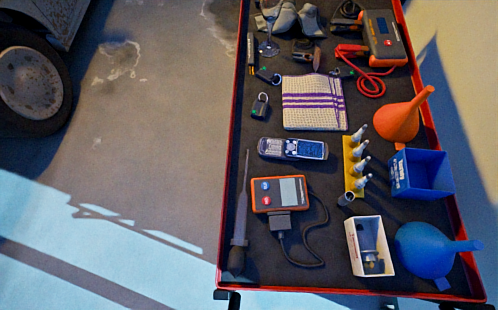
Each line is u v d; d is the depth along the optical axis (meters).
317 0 0.791
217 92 1.679
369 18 0.698
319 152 0.554
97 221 1.341
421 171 0.560
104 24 1.933
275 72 0.660
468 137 0.723
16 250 1.286
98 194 1.400
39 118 1.369
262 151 0.566
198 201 1.385
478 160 0.689
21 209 1.368
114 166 1.467
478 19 0.712
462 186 0.739
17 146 1.517
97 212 1.360
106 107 1.631
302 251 0.495
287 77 0.650
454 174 0.769
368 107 0.630
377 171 0.562
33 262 1.263
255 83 0.659
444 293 0.467
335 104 0.623
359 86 0.648
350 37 0.727
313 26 0.738
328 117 0.604
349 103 0.635
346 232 0.504
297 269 0.482
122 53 1.817
